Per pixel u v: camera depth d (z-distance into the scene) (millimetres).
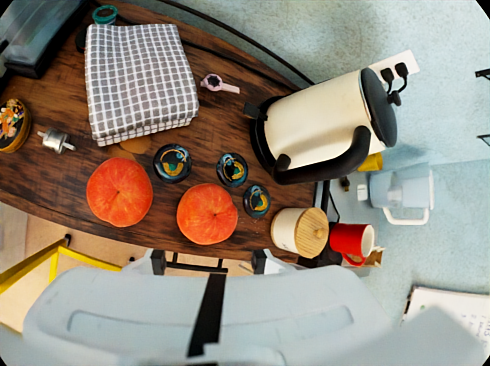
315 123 251
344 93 209
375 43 273
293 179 250
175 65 220
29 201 163
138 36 197
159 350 58
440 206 571
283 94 409
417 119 431
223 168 313
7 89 127
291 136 290
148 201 208
